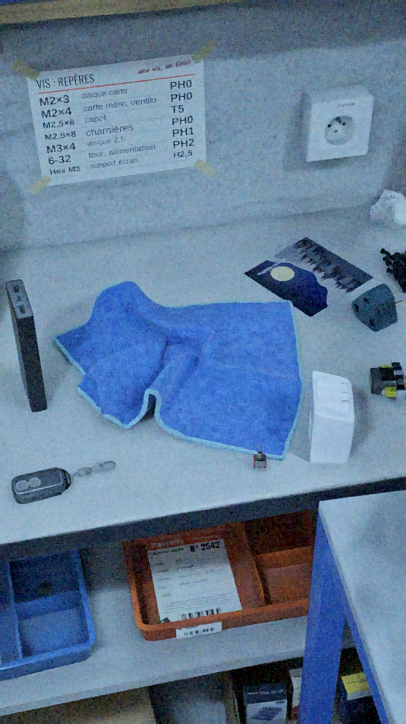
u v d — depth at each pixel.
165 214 1.368
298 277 1.301
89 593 1.349
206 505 1.030
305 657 1.201
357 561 0.972
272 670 1.710
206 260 1.330
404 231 1.373
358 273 1.306
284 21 1.224
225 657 1.279
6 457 1.079
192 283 1.295
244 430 1.097
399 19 1.254
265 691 1.578
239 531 1.417
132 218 1.361
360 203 1.422
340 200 1.412
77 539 1.018
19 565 1.369
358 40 1.261
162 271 1.314
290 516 1.430
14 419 1.120
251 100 1.283
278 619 1.309
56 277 1.306
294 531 1.417
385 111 1.334
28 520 1.017
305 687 1.224
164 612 1.320
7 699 1.241
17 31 1.167
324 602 1.088
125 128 1.270
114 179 1.317
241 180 1.357
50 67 1.202
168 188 1.342
